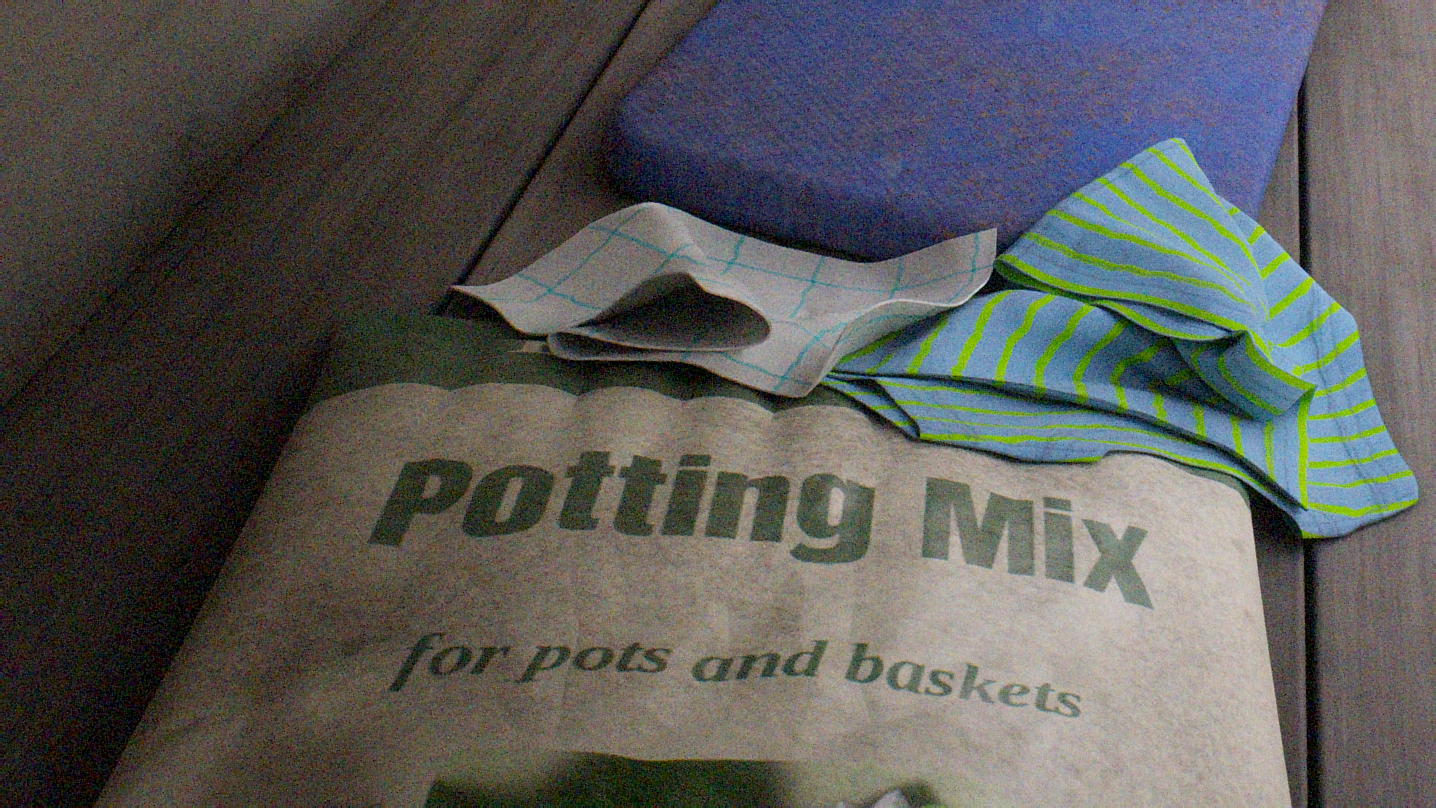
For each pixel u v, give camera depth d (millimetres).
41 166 772
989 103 937
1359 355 844
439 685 553
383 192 851
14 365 774
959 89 944
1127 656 612
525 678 555
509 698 547
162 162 862
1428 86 1095
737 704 554
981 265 833
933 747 549
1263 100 985
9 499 672
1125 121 944
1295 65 1028
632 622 581
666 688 557
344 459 649
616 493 631
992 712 567
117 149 825
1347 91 1074
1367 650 708
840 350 717
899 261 852
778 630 583
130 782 539
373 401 681
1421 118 1061
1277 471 752
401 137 889
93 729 600
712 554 607
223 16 898
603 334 722
